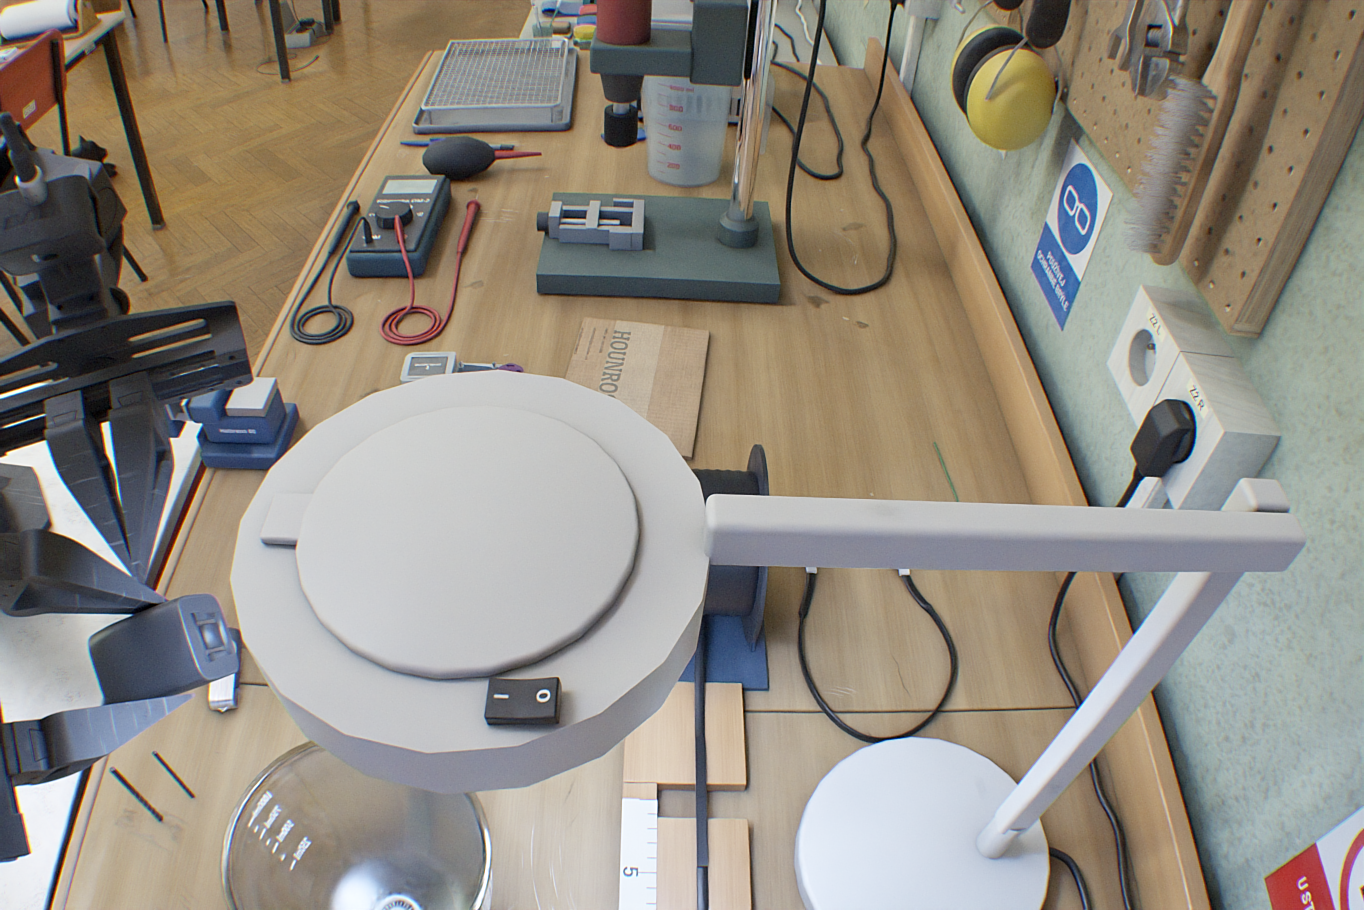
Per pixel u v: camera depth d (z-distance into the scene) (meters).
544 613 0.264
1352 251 0.411
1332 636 0.427
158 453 0.405
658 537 0.292
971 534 0.281
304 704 0.243
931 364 0.908
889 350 0.918
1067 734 0.438
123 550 0.361
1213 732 0.536
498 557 0.274
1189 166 0.482
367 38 3.665
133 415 0.364
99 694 0.634
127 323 0.373
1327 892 0.397
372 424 0.319
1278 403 0.486
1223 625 0.537
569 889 0.541
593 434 0.321
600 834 0.568
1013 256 0.920
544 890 0.540
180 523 0.786
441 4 3.986
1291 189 0.433
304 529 0.280
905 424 0.845
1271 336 0.492
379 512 0.284
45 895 0.519
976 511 0.286
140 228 2.570
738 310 0.947
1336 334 0.430
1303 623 0.454
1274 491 0.301
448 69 1.350
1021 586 0.723
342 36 3.690
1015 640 0.687
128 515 0.362
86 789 0.548
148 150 2.942
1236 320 0.498
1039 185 0.846
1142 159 0.602
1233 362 0.529
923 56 1.222
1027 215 0.879
